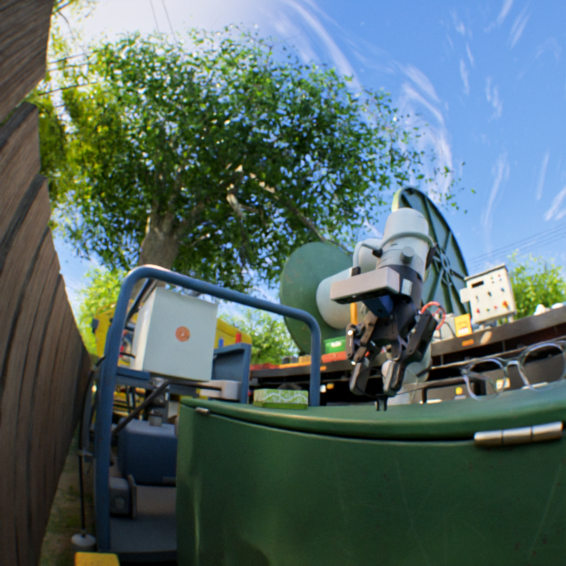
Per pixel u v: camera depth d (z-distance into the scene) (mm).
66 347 760
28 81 109
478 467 111
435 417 148
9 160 137
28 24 74
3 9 50
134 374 551
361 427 186
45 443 469
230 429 328
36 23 79
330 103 8250
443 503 116
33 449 333
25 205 210
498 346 2209
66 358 769
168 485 845
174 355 639
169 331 651
